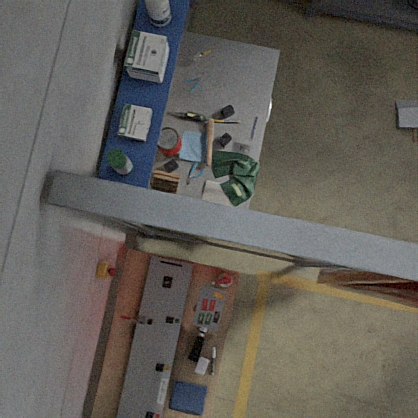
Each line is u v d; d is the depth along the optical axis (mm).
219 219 1392
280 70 3700
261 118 2757
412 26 3570
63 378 2103
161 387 2599
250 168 2720
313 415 3430
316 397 3443
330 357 3473
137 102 1944
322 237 1386
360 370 3463
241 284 3528
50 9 1226
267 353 3476
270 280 3530
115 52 1882
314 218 3579
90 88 1670
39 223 1452
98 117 1834
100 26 1640
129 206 1396
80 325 2215
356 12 3581
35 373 1704
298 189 3602
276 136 3645
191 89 2765
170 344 2624
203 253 3552
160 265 2669
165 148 2553
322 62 3707
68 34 1377
